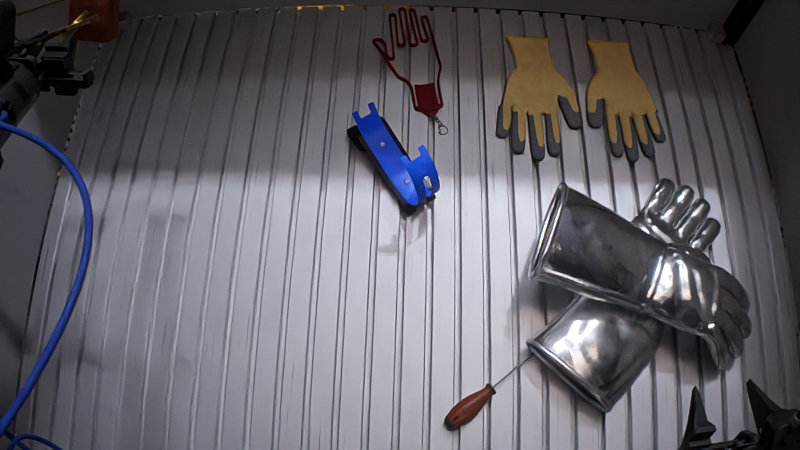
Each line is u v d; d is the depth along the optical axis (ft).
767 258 2.537
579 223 2.270
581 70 2.956
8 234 2.358
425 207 2.677
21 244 2.471
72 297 0.954
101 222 2.698
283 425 2.323
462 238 2.617
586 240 2.247
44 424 2.304
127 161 2.812
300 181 2.745
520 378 2.378
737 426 2.240
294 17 3.130
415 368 2.405
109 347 2.450
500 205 2.673
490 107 2.872
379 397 2.363
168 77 3.003
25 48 1.648
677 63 2.980
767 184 2.690
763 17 2.657
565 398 2.337
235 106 2.943
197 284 2.560
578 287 2.224
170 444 2.288
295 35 3.126
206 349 2.447
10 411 0.825
